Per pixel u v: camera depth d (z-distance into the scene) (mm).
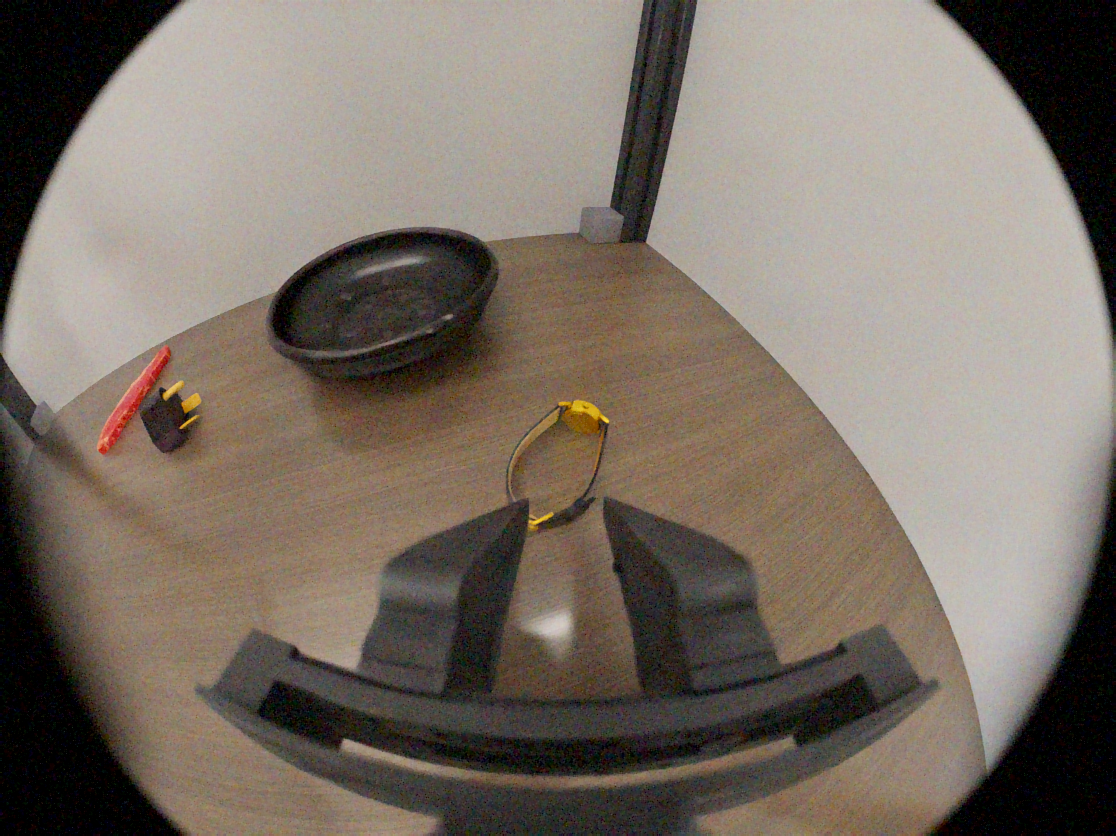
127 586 91
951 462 134
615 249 376
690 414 226
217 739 65
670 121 274
